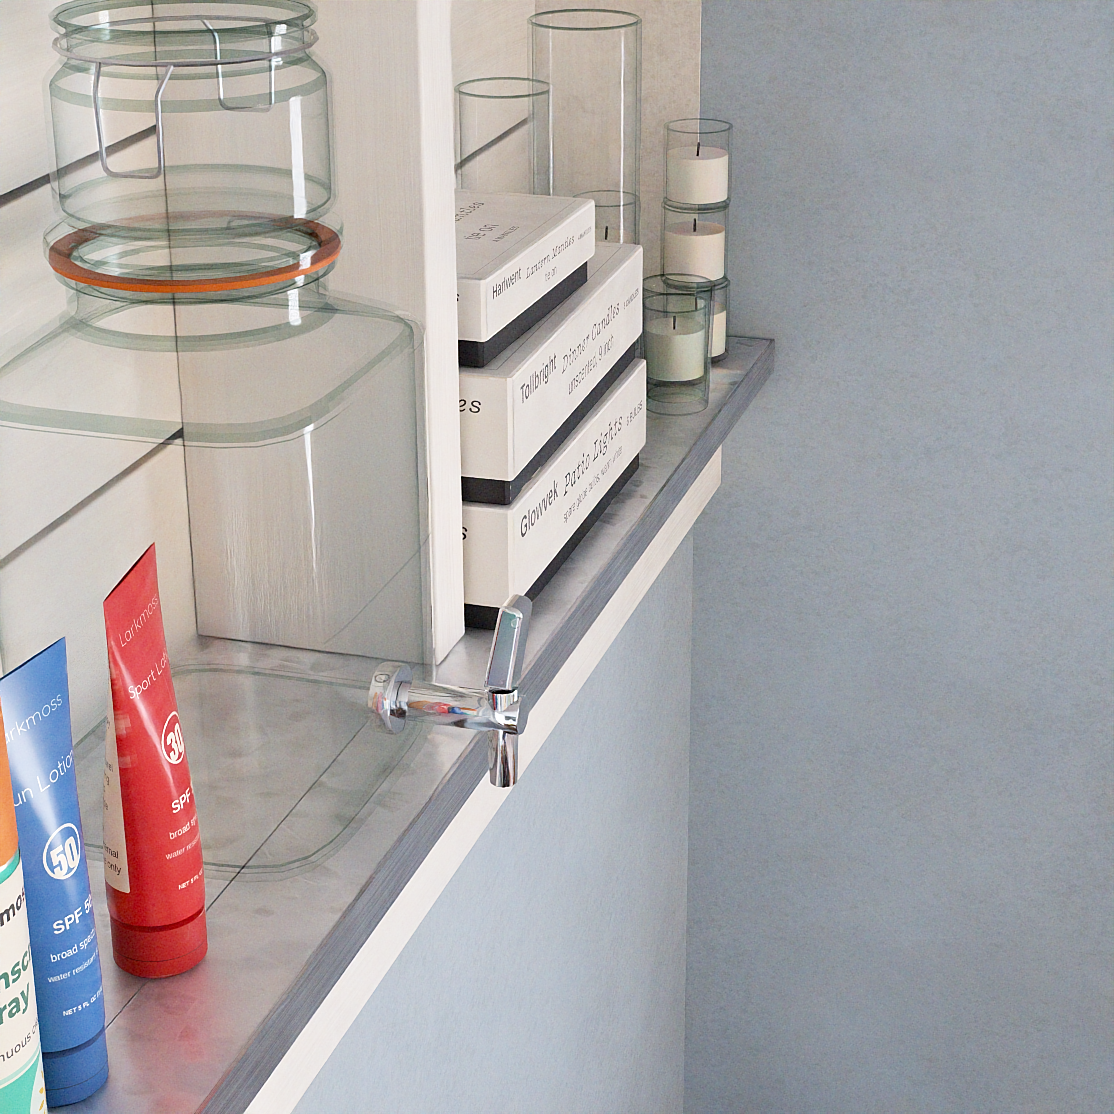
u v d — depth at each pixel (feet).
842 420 5.278
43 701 2.503
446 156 3.453
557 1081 4.825
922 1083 5.865
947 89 4.937
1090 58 4.827
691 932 5.903
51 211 3.188
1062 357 5.076
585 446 4.072
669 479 4.434
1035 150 4.929
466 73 4.747
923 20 4.899
